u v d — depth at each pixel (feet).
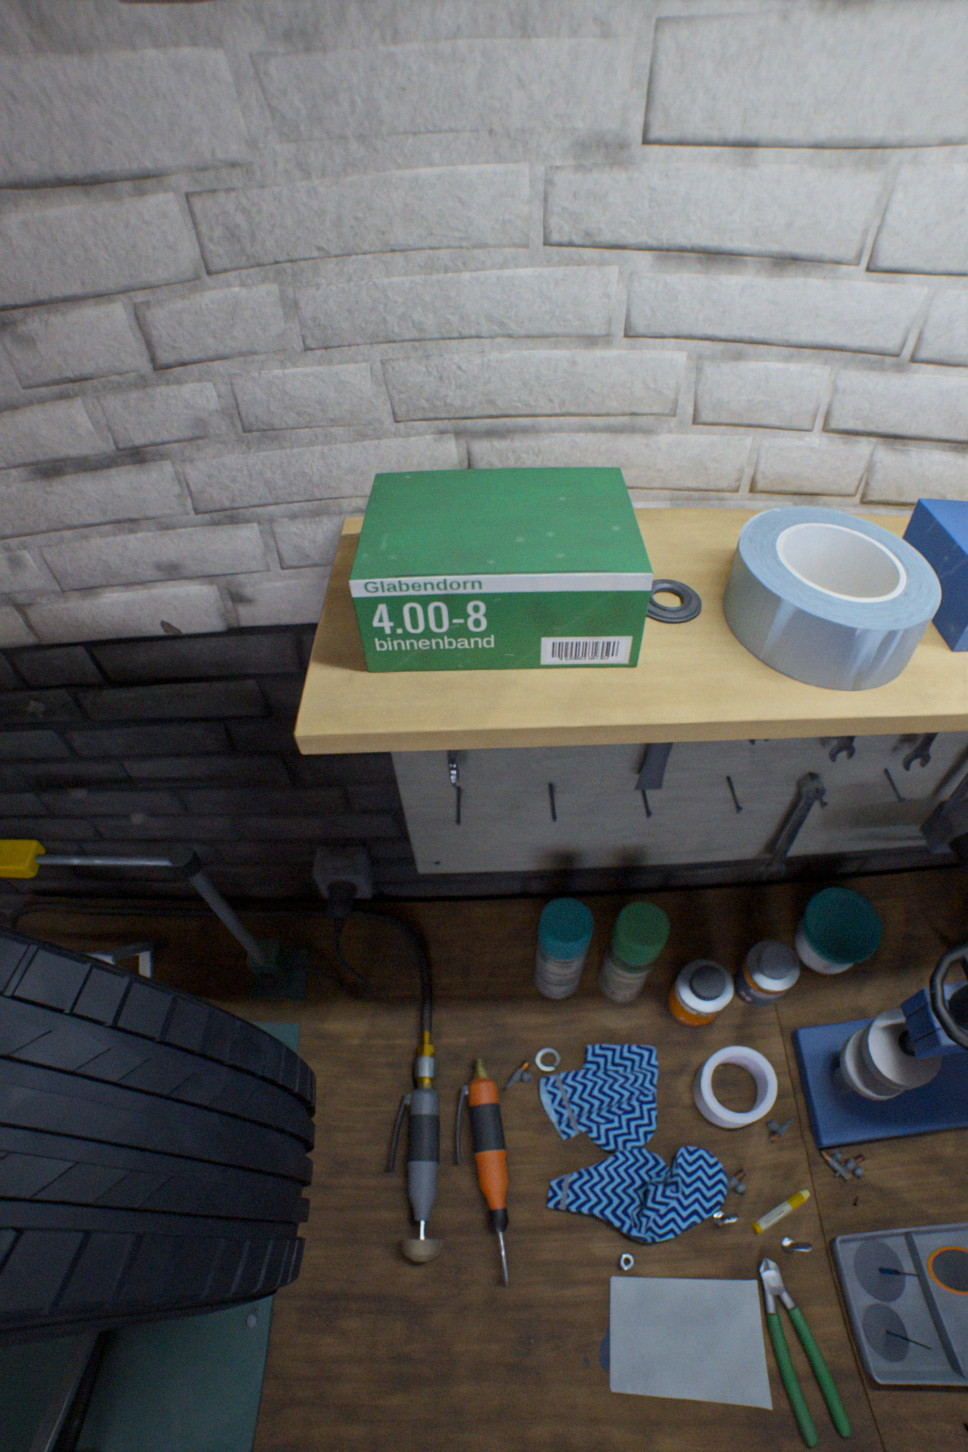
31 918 3.289
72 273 1.192
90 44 0.949
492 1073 2.782
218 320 1.300
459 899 3.456
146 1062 1.149
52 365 1.340
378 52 0.957
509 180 1.110
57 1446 1.925
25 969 1.082
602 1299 2.172
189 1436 1.922
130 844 3.016
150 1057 1.185
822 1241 2.242
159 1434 1.927
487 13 0.928
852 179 1.090
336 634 1.402
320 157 1.074
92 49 0.953
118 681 2.164
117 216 1.121
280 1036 2.872
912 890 3.230
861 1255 2.185
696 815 2.744
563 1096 2.695
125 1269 0.963
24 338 1.286
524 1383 2.010
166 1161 1.114
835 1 0.928
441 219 1.167
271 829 2.894
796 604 1.171
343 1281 2.236
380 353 1.391
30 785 2.628
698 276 1.257
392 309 1.310
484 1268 2.263
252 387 1.429
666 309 1.310
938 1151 2.411
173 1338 2.084
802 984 2.958
